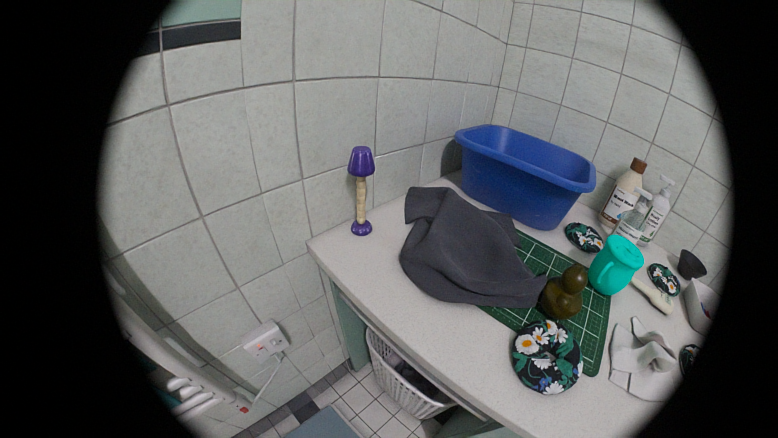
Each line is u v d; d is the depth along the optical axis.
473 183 0.570
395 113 0.443
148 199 0.176
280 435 0.561
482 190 0.562
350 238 0.427
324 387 0.745
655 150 0.459
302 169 0.346
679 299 0.330
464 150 0.553
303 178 0.355
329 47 0.281
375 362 0.630
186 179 0.212
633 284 0.378
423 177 0.623
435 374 0.258
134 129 0.138
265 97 0.251
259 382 0.448
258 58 0.219
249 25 0.188
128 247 0.164
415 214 0.493
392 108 0.431
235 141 0.246
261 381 0.453
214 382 0.267
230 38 0.181
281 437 0.556
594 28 0.446
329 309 0.562
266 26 0.204
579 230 0.496
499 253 0.383
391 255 0.404
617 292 0.330
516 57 0.643
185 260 0.239
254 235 0.323
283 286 0.410
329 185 0.402
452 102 0.568
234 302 0.330
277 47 0.229
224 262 0.295
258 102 0.247
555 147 0.636
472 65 0.558
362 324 0.692
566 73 0.563
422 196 0.561
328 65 0.295
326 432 0.602
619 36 0.409
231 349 0.353
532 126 0.703
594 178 0.449
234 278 0.317
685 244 0.446
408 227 0.475
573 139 0.627
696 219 0.406
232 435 0.418
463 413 0.565
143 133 0.148
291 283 0.424
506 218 0.529
